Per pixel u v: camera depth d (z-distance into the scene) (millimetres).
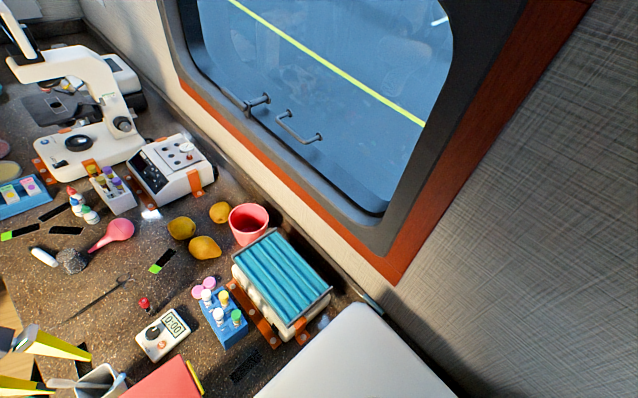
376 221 682
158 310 805
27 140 1123
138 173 1010
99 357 732
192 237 944
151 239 928
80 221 944
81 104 963
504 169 418
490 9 345
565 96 340
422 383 575
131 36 1254
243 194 1071
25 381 583
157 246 915
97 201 994
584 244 393
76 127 1190
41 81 894
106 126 1104
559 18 313
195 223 977
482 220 476
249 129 883
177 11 945
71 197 908
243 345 771
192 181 1012
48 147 1043
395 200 576
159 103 1336
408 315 735
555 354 497
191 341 767
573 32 315
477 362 635
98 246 884
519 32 339
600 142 338
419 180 514
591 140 342
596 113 330
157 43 1097
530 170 396
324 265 897
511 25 339
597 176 353
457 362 682
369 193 757
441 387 575
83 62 908
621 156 332
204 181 1052
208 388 712
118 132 1083
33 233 907
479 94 392
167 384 551
